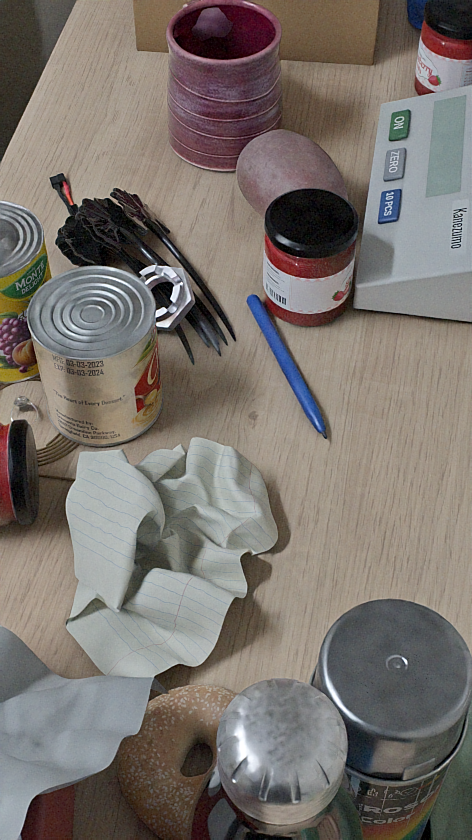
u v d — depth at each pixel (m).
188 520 0.680
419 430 0.742
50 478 0.719
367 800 0.457
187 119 0.879
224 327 0.802
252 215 0.877
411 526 0.694
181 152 0.910
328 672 0.426
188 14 0.879
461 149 0.839
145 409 0.725
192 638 0.634
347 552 0.683
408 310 0.795
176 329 0.792
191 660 0.631
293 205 0.764
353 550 0.684
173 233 0.864
